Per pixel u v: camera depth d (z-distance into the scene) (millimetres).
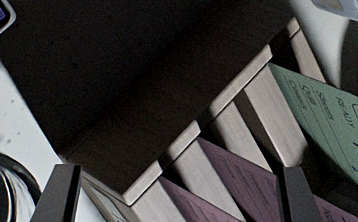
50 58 418
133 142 417
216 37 449
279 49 439
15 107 412
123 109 437
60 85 425
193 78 434
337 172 477
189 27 463
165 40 459
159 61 453
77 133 438
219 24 456
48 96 422
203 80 430
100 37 433
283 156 458
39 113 421
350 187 562
